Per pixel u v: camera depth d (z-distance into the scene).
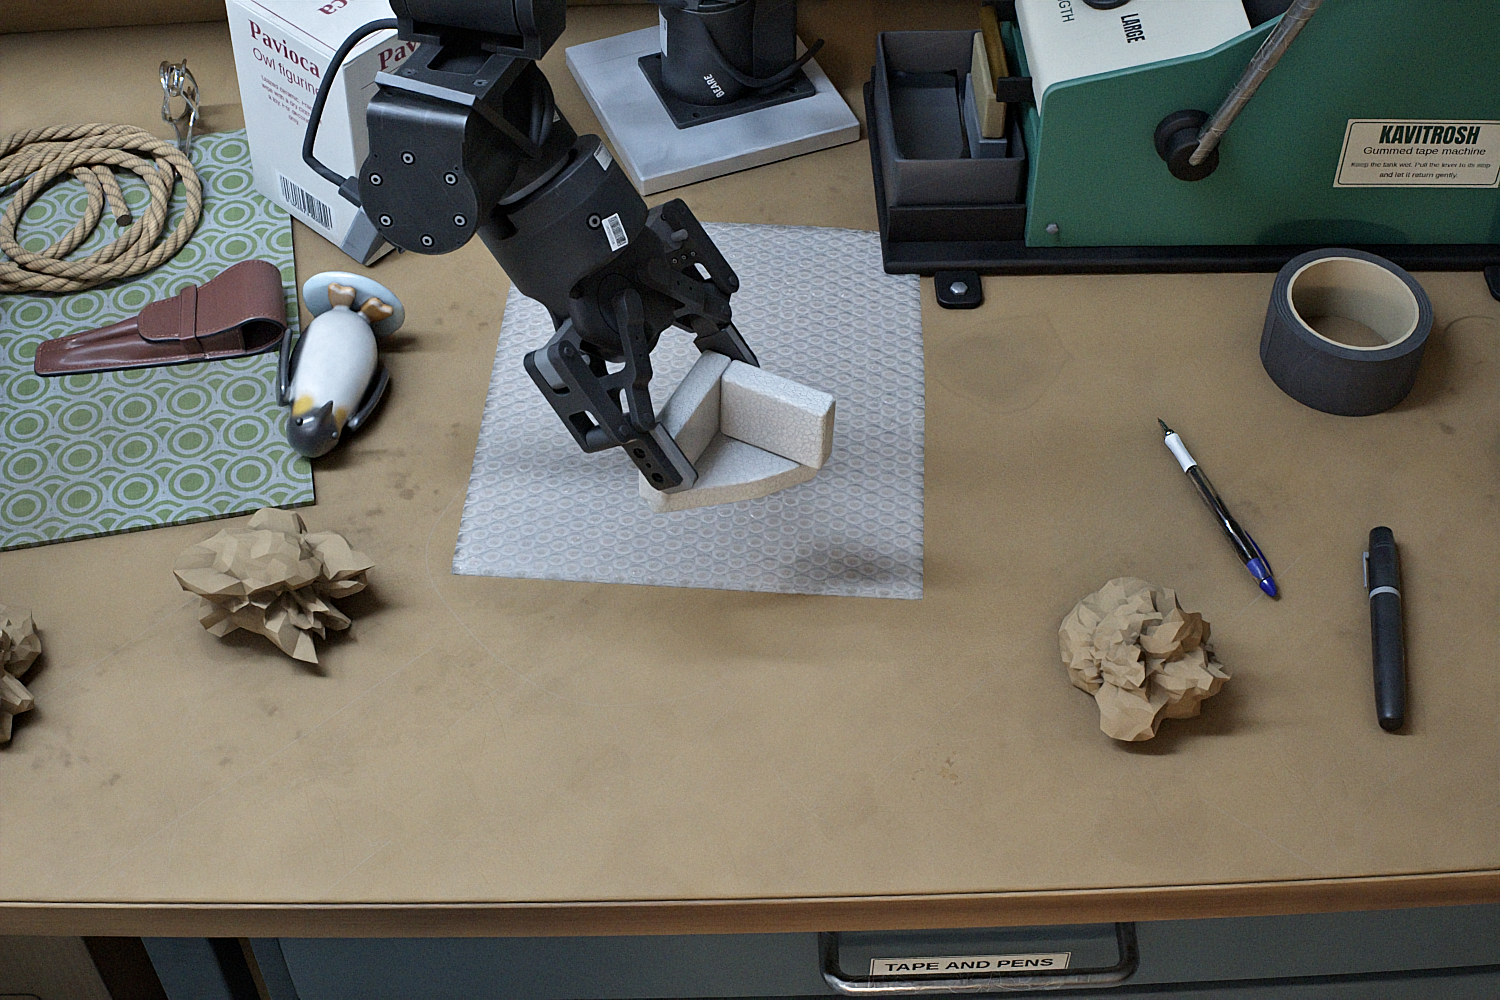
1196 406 1.264
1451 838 1.057
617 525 1.216
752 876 1.066
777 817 1.088
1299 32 1.176
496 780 1.110
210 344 1.313
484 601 1.189
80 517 1.237
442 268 1.370
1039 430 1.256
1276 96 1.246
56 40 1.558
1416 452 1.233
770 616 1.174
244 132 1.465
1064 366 1.290
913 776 1.101
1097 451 1.243
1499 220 1.315
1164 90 1.245
